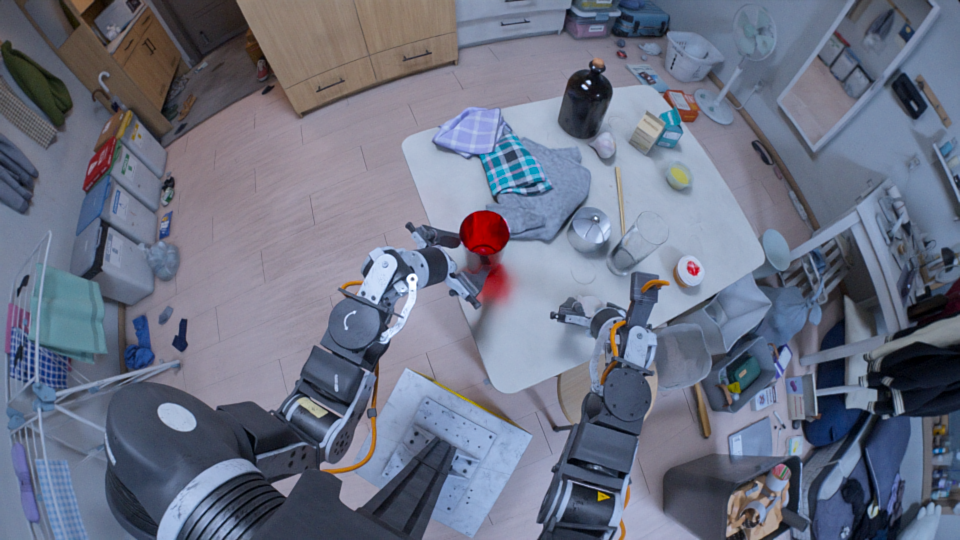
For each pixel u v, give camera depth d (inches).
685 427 48.02
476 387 51.42
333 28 50.44
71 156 39.39
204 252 59.55
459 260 26.89
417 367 52.46
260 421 10.09
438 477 18.80
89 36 30.06
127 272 48.85
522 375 24.29
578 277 26.29
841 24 23.72
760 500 27.39
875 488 26.38
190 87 79.96
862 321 37.94
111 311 51.51
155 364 52.57
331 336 14.94
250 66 79.02
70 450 27.65
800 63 42.08
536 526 44.69
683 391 49.93
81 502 24.68
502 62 72.10
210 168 66.36
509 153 28.03
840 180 45.34
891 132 25.90
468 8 60.14
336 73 60.96
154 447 5.08
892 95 21.60
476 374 51.99
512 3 61.40
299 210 61.19
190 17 68.44
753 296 44.85
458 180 29.02
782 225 58.73
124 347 53.03
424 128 65.87
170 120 75.41
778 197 61.00
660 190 28.58
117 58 42.37
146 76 57.01
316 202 61.53
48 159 31.35
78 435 31.18
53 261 34.27
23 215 25.07
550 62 72.17
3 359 17.24
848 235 43.40
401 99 68.80
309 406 14.55
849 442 35.25
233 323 54.97
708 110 66.86
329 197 61.72
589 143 29.74
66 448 26.84
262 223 60.76
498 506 45.92
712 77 72.03
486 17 65.20
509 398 50.81
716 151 64.40
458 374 52.04
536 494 46.30
